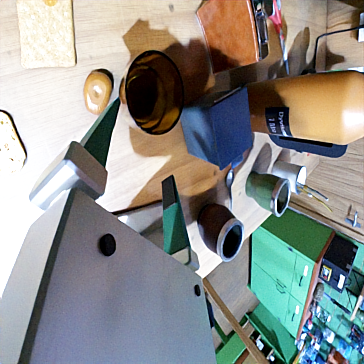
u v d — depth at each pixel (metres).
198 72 0.298
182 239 0.135
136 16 0.226
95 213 0.054
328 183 1.547
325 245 1.468
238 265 2.212
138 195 0.282
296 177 0.434
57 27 0.178
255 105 0.301
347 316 1.590
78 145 0.059
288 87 0.248
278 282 1.853
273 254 1.826
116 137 0.245
